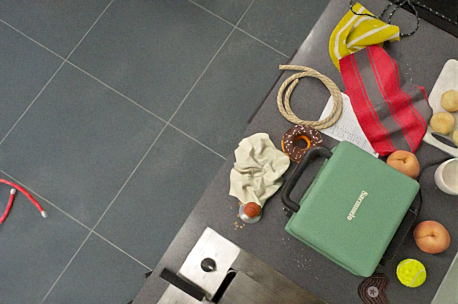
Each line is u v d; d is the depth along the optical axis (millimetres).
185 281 997
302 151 1095
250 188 1089
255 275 1065
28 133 2076
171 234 1979
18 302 1912
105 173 2037
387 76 1153
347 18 1216
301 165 1014
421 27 1215
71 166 2043
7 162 2045
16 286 1926
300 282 1065
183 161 2052
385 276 1064
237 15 2218
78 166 2043
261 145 1110
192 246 1082
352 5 1228
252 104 2115
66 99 2114
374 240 960
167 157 2056
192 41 2185
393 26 1164
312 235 962
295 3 2234
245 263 1071
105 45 2177
